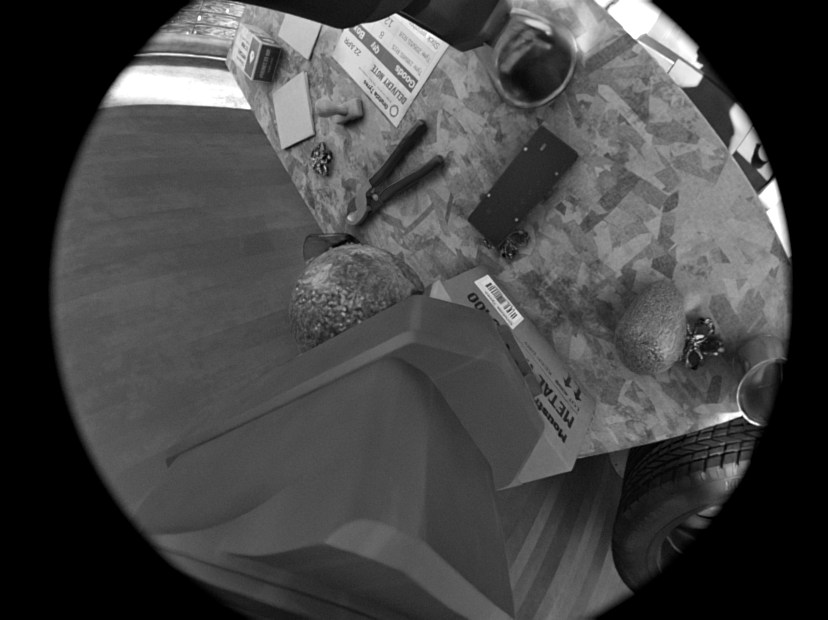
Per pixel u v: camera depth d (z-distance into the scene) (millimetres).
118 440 415
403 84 480
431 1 148
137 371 473
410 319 75
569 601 753
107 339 461
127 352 473
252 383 100
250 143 873
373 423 51
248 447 66
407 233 560
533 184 390
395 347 69
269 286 697
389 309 90
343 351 80
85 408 400
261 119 734
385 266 138
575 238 398
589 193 373
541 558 779
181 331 543
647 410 396
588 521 945
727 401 332
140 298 532
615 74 318
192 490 61
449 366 70
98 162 564
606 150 349
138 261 549
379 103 517
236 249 694
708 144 286
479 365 70
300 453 53
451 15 167
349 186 614
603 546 935
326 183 652
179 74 924
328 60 558
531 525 802
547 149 373
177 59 947
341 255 135
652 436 399
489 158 436
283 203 839
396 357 70
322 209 683
